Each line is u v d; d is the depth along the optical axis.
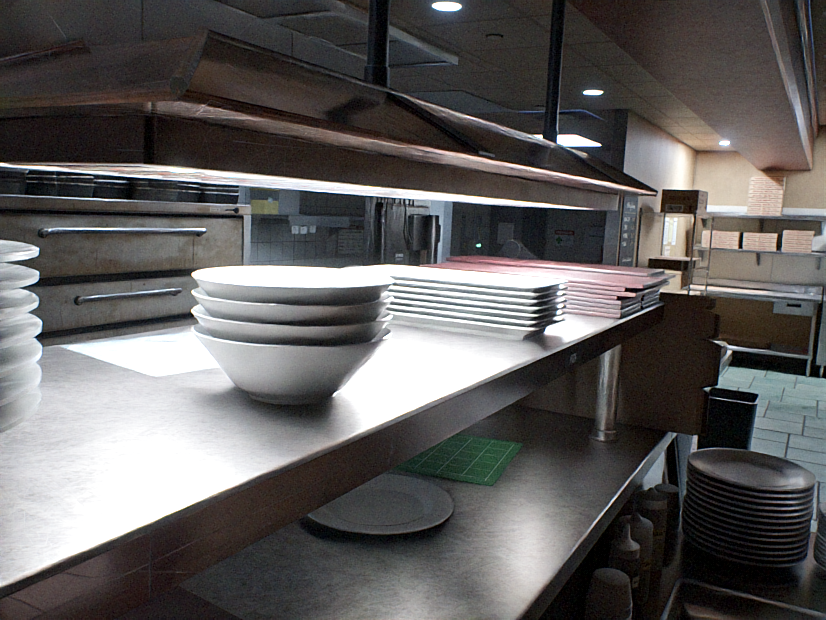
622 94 5.609
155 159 0.535
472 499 1.381
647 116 6.705
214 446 0.585
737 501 1.622
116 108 0.505
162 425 0.633
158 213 3.585
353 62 4.401
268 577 1.056
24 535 0.417
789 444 5.799
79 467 0.526
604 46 4.092
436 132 0.819
